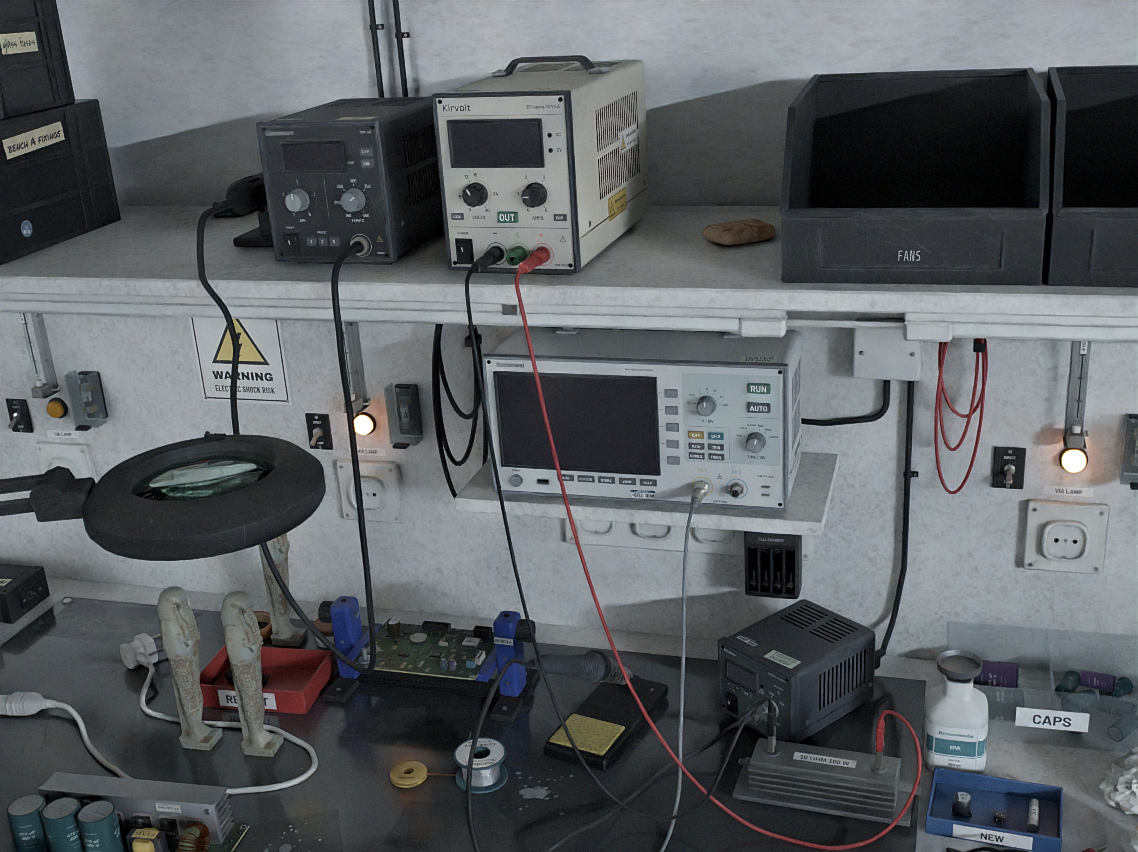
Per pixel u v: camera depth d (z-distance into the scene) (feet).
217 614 5.568
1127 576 4.590
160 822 4.116
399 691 4.915
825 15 4.386
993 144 4.243
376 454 5.273
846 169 4.394
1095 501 4.523
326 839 4.129
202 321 5.265
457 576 5.384
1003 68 4.155
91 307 4.315
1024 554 4.634
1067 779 4.202
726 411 4.161
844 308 3.533
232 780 4.451
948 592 4.801
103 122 5.305
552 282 3.788
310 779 4.430
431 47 4.806
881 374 4.467
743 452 4.197
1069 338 3.478
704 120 4.627
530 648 5.152
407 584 5.470
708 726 4.583
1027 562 4.636
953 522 4.696
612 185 4.044
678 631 5.186
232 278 4.065
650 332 4.469
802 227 3.561
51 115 4.641
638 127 4.284
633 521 4.385
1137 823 3.983
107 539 3.092
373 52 4.876
